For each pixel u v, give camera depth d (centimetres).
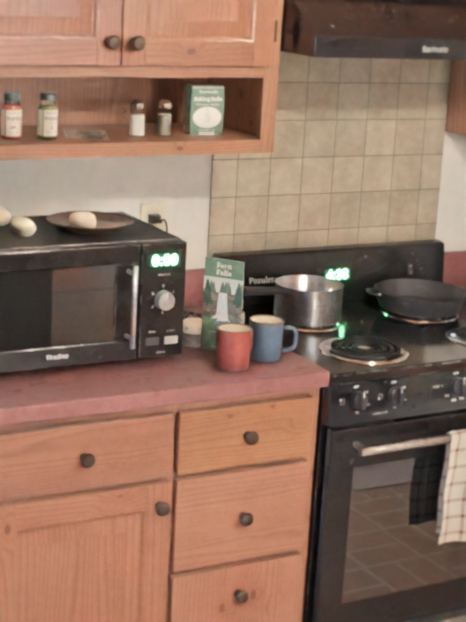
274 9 326.6
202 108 336.8
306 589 341.7
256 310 377.4
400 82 389.7
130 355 318.2
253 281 375.3
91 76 310.5
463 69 392.2
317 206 386.5
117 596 313.0
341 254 387.8
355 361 335.7
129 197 358.6
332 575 337.7
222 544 323.5
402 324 372.8
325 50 321.3
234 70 327.8
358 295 393.1
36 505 296.9
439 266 405.5
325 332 360.7
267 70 332.1
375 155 391.8
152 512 311.8
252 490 323.8
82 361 312.6
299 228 385.4
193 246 371.5
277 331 325.7
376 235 398.9
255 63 327.8
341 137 384.7
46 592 303.6
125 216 330.5
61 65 306.4
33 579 301.2
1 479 291.2
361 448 325.1
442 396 342.5
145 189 360.2
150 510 311.4
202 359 327.0
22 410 287.4
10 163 340.3
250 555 328.4
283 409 322.3
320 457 332.5
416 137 397.2
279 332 326.2
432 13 343.7
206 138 333.2
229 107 352.7
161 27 314.2
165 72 319.2
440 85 396.8
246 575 329.3
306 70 373.8
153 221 359.6
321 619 339.6
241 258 372.2
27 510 296.1
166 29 315.1
